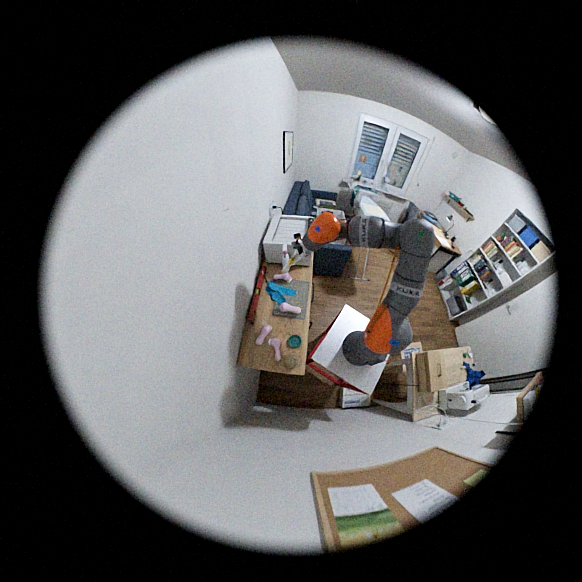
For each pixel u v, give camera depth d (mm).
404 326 481
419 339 1616
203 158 274
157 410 203
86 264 81
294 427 719
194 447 289
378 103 861
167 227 248
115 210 110
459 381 683
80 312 74
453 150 970
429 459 211
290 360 732
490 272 1018
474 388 470
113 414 90
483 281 1165
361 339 703
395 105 745
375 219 444
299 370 765
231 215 550
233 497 138
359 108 1016
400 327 471
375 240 465
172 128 132
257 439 500
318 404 1273
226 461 281
